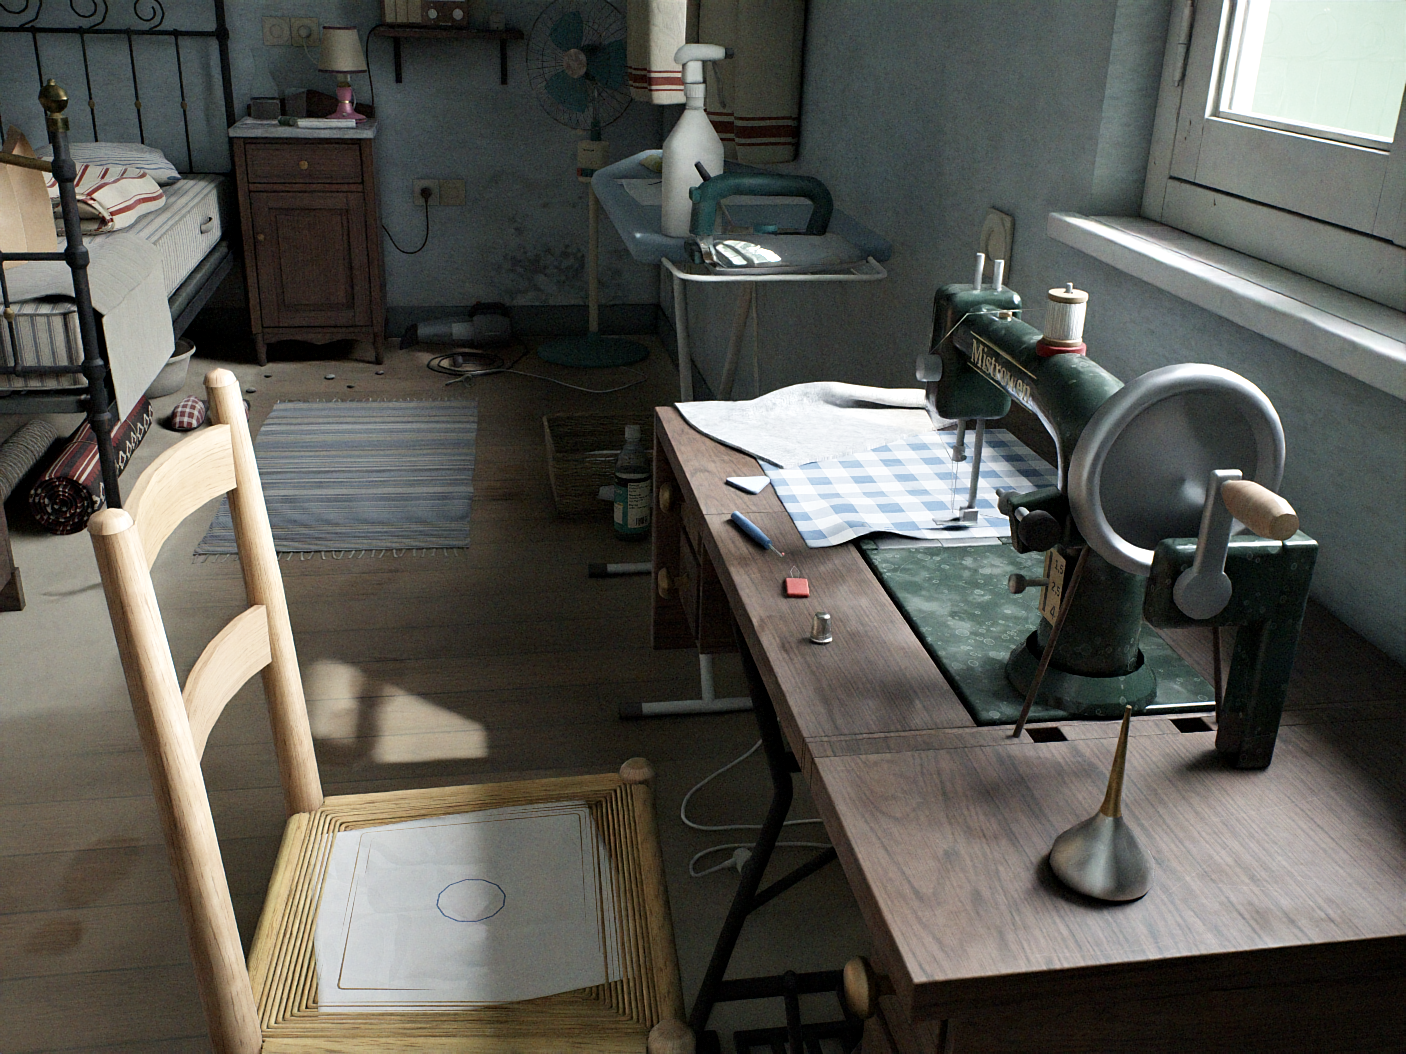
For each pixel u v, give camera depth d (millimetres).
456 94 4416
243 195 4090
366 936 1131
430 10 4158
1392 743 875
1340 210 1137
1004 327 1017
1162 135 1421
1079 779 824
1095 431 771
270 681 1234
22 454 3248
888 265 2169
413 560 2943
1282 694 820
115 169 3612
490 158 4511
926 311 1997
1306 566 787
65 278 2734
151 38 4202
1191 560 772
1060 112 1525
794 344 2820
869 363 2293
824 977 1618
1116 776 711
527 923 1153
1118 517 798
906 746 854
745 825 2054
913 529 1178
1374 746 871
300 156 4068
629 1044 1022
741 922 1559
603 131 4539
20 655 2494
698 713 2364
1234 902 718
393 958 1108
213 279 3826
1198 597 769
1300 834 777
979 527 1187
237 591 2774
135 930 1801
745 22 2569
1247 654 819
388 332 4668
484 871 1217
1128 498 793
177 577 2827
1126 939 687
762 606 1037
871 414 1486
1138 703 896
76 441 3169
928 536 1164
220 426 1131
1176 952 679
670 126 4390
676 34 3759
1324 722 898
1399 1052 749
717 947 1575
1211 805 802
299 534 3046
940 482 1302
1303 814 796
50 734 2246
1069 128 1504
